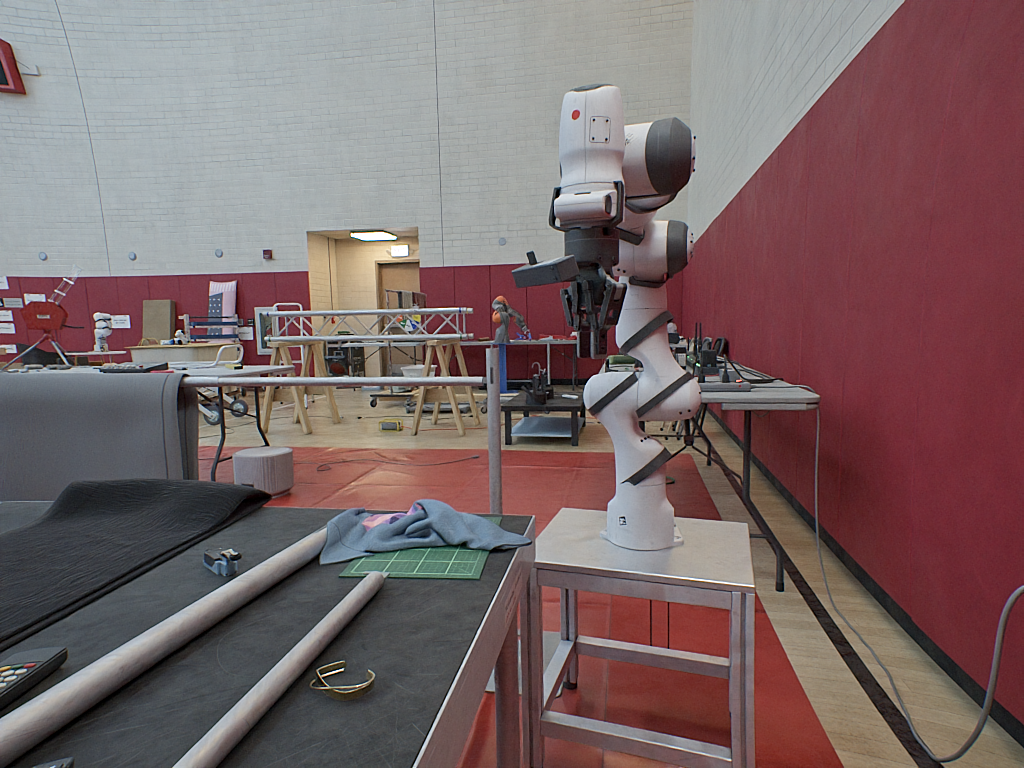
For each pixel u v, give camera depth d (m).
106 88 10.939
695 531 1.508
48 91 11.129
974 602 1.578
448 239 10.131
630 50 9.301
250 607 0.884
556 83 9.547
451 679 0.693
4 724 0.612
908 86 1.958
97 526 1.241
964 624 1.625
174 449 1.971
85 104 11.043
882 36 2.182
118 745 0.617
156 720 0.646
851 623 2.087
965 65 1.687
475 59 9.733
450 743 0.666
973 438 1.549
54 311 7.867
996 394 1.466
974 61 1.654
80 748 0.622
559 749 1.493
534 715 1.382
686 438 2.498
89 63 10.936
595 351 0.863
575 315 0.895
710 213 6.801
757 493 3.613
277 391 6.005
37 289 11.583
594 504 3.443
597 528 1.539
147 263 11.199
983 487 1.517
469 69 9.766
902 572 1.927
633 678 1.777
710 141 6.878
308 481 4.106
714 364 2.897
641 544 1.390
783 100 3.672
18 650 0.813
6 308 11.734
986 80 1.596
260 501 1.401
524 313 9.973
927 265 1.773
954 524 1.638
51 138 11.233
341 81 10.168
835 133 2.558
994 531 1.486
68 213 11.359
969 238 1.584
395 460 4.675
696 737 1.531
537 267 0.818
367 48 10.029
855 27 2.611
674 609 2.189
